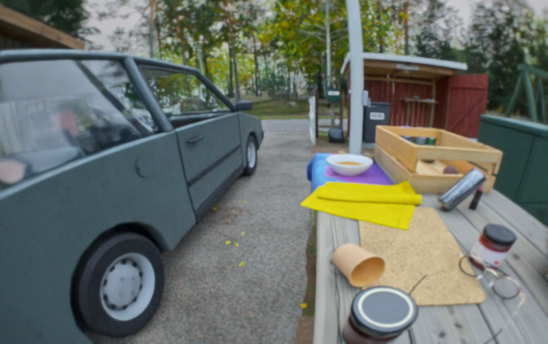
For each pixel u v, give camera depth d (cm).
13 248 37.7
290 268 133.8
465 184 46.8
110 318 69.3
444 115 413.3
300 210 203.2
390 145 76.9
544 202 109.8
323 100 493.9
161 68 123.1
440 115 430.0
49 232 50.0
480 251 30.6
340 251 34.6
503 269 29.2
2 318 28.1
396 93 458.5
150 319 94.4
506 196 126.6
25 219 42.5
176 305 105.2
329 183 71.0
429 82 427.6
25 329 33.3
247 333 90.0
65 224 56.1
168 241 114.6
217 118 177.1
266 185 261.2
